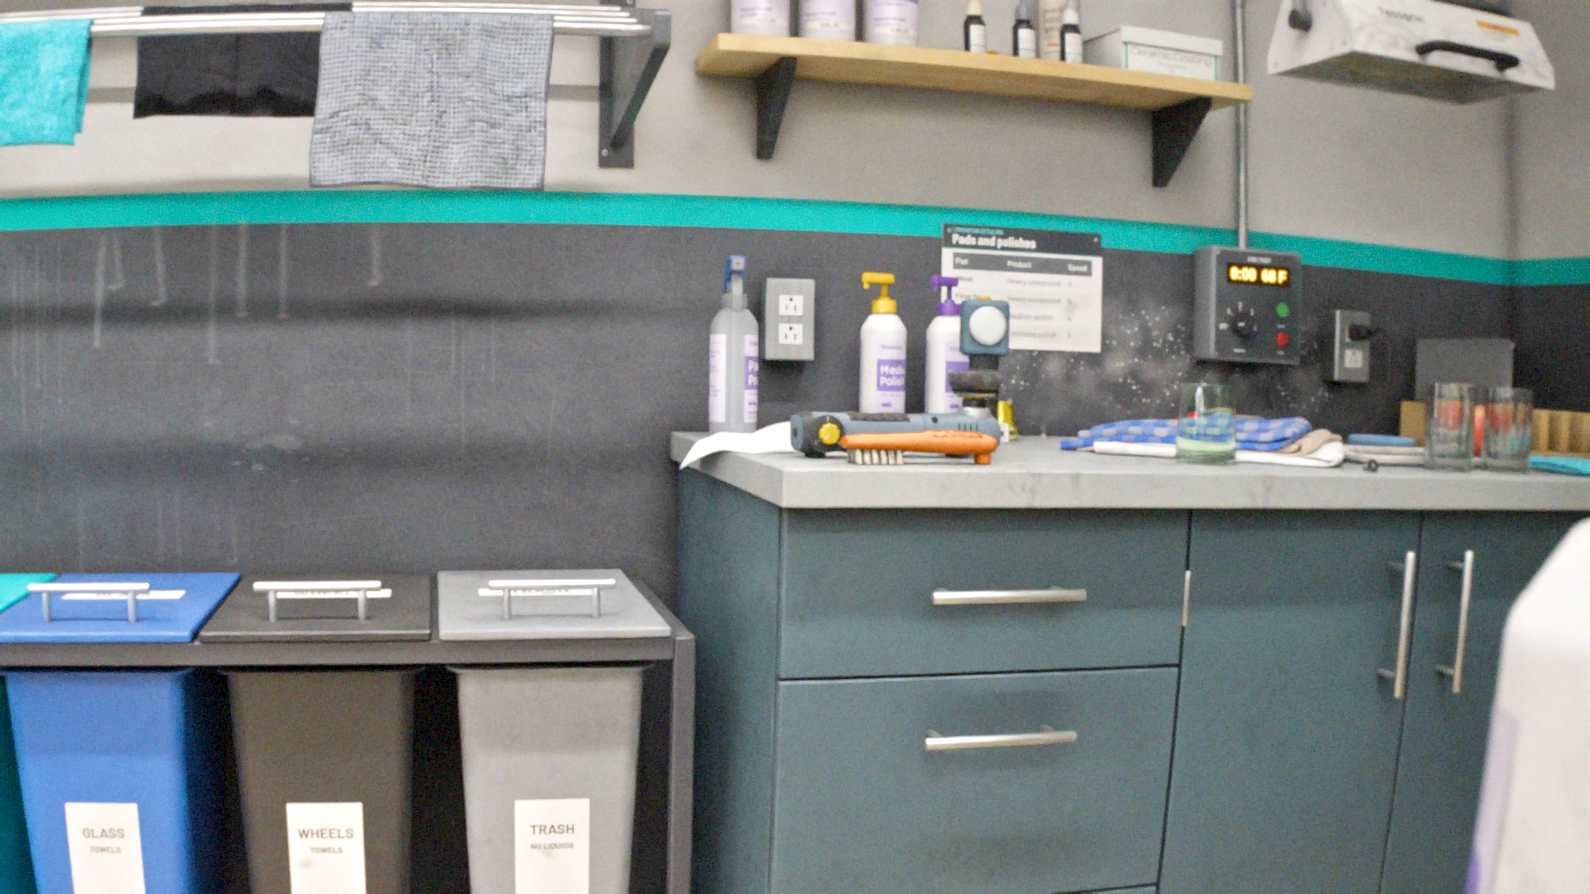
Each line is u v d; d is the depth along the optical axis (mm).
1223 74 2015
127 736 1519
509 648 1518
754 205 1950
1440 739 1531
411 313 1909
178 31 1464
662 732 2035
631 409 1966
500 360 1933
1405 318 2112
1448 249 2109
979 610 1423
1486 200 2108
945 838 1453
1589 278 1942
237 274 1870
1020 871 1471
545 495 1967
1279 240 2064
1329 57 1566
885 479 1353
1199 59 1856
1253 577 1463
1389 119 2064
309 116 1671
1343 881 1537
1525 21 2025
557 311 1934
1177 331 2059
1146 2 1984
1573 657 197
